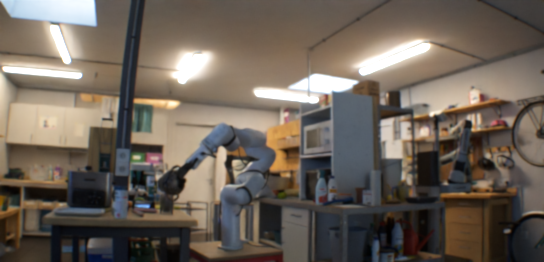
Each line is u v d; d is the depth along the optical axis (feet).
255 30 12.045
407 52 13.256
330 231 8.038
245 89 20.224
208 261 4.888
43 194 18.140
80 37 12.245
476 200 12.084
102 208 5.549
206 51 14.108
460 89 15.268
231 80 18.377
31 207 16.045
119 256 6.953
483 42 12.104
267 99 22.710
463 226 12.478
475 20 10.396
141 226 4.646
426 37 12.079
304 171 10.851
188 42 13.119
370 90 11.436
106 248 8.546
